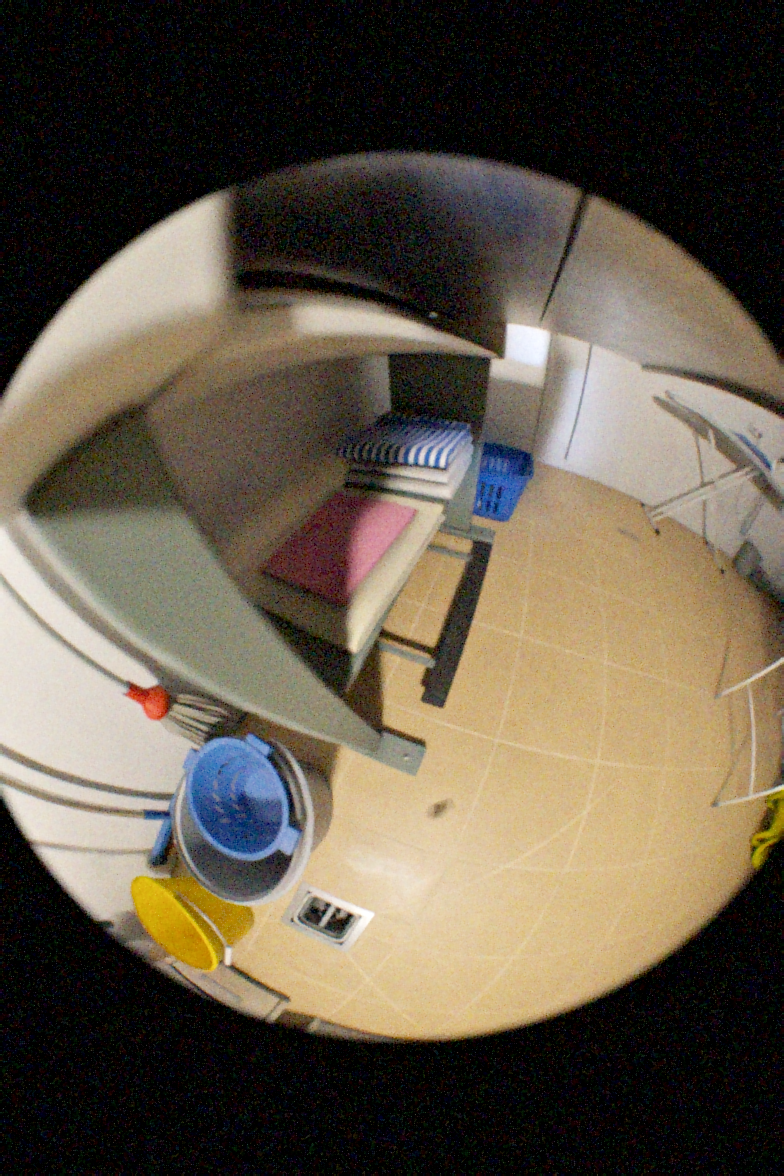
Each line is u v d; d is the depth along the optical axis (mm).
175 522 60
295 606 356
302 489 614
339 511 479
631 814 347
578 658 684
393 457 488
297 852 236
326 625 335
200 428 289
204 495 359
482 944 182
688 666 585
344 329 65
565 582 873
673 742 438
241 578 396
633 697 573
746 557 764
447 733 590
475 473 800
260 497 494
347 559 394
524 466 1070
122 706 248
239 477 420
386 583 378
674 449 899
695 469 867
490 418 1038
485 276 121
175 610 68
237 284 69
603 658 672
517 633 756
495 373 841
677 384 555
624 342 179
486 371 513
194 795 258
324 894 309
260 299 100
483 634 761
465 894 309
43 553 91
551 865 323
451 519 997
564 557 957
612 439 1162
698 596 785
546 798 451
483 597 846
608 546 1005
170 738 360
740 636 580
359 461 560
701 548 1042
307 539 431
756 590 751
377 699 654
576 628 750
